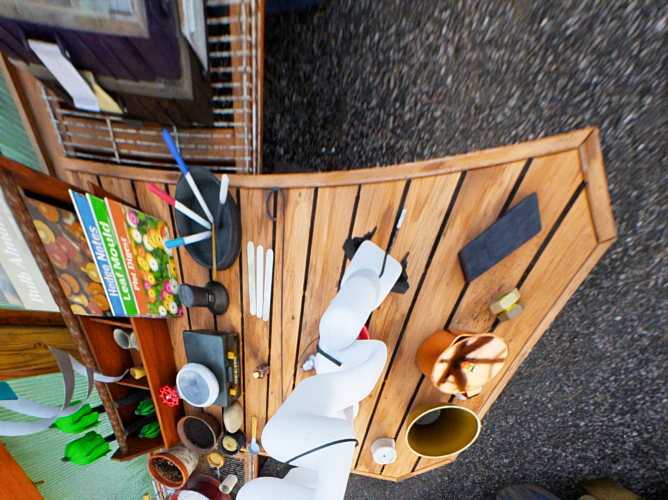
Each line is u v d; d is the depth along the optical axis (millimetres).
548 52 949
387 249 614
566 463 1492
